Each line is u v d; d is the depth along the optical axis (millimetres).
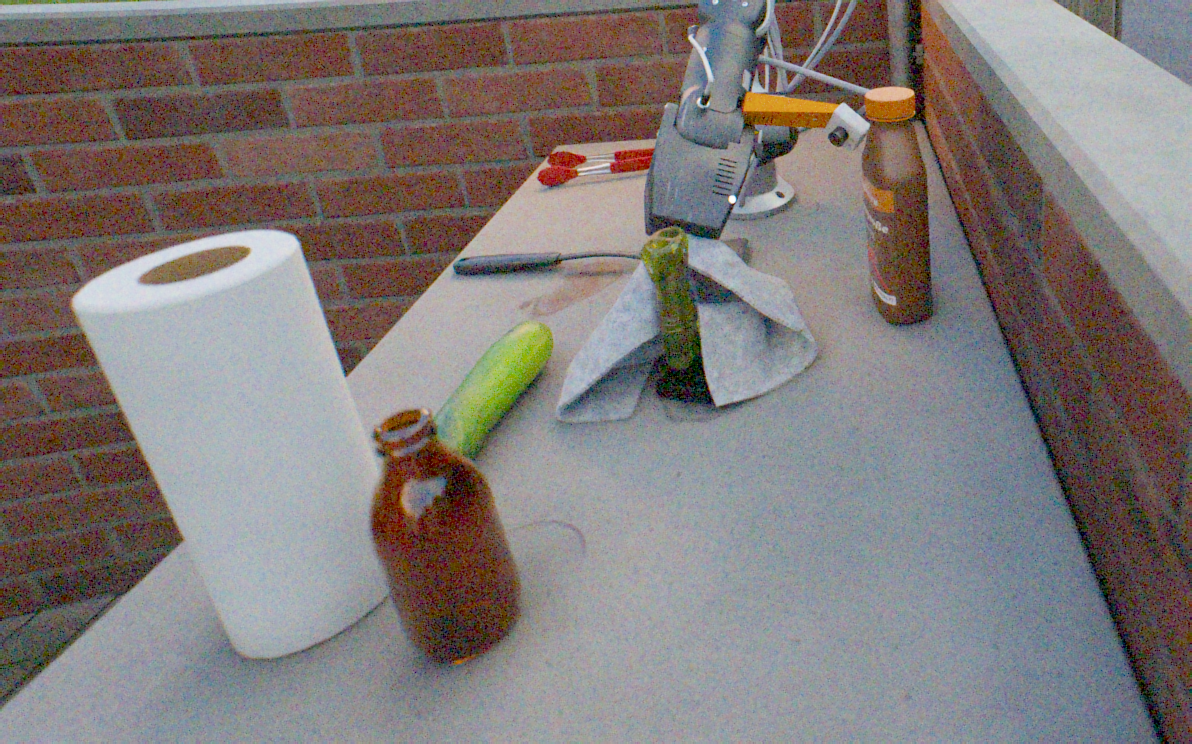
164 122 1108
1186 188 401
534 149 1237
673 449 558
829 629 417
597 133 1251
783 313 652
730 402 601
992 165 731
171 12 1068
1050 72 624
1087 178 432
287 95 1135
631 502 505
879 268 713
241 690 378
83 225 1129
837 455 557
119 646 403
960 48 838
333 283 1234
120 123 1097
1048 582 448
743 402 614
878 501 513
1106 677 387
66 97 1076
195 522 361
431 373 634
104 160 1108
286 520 376
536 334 629
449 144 1206
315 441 383
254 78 1116
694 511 500
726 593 438
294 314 373
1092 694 378
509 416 585
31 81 1059
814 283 798
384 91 1162
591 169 1053
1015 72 625
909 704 374
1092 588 443
